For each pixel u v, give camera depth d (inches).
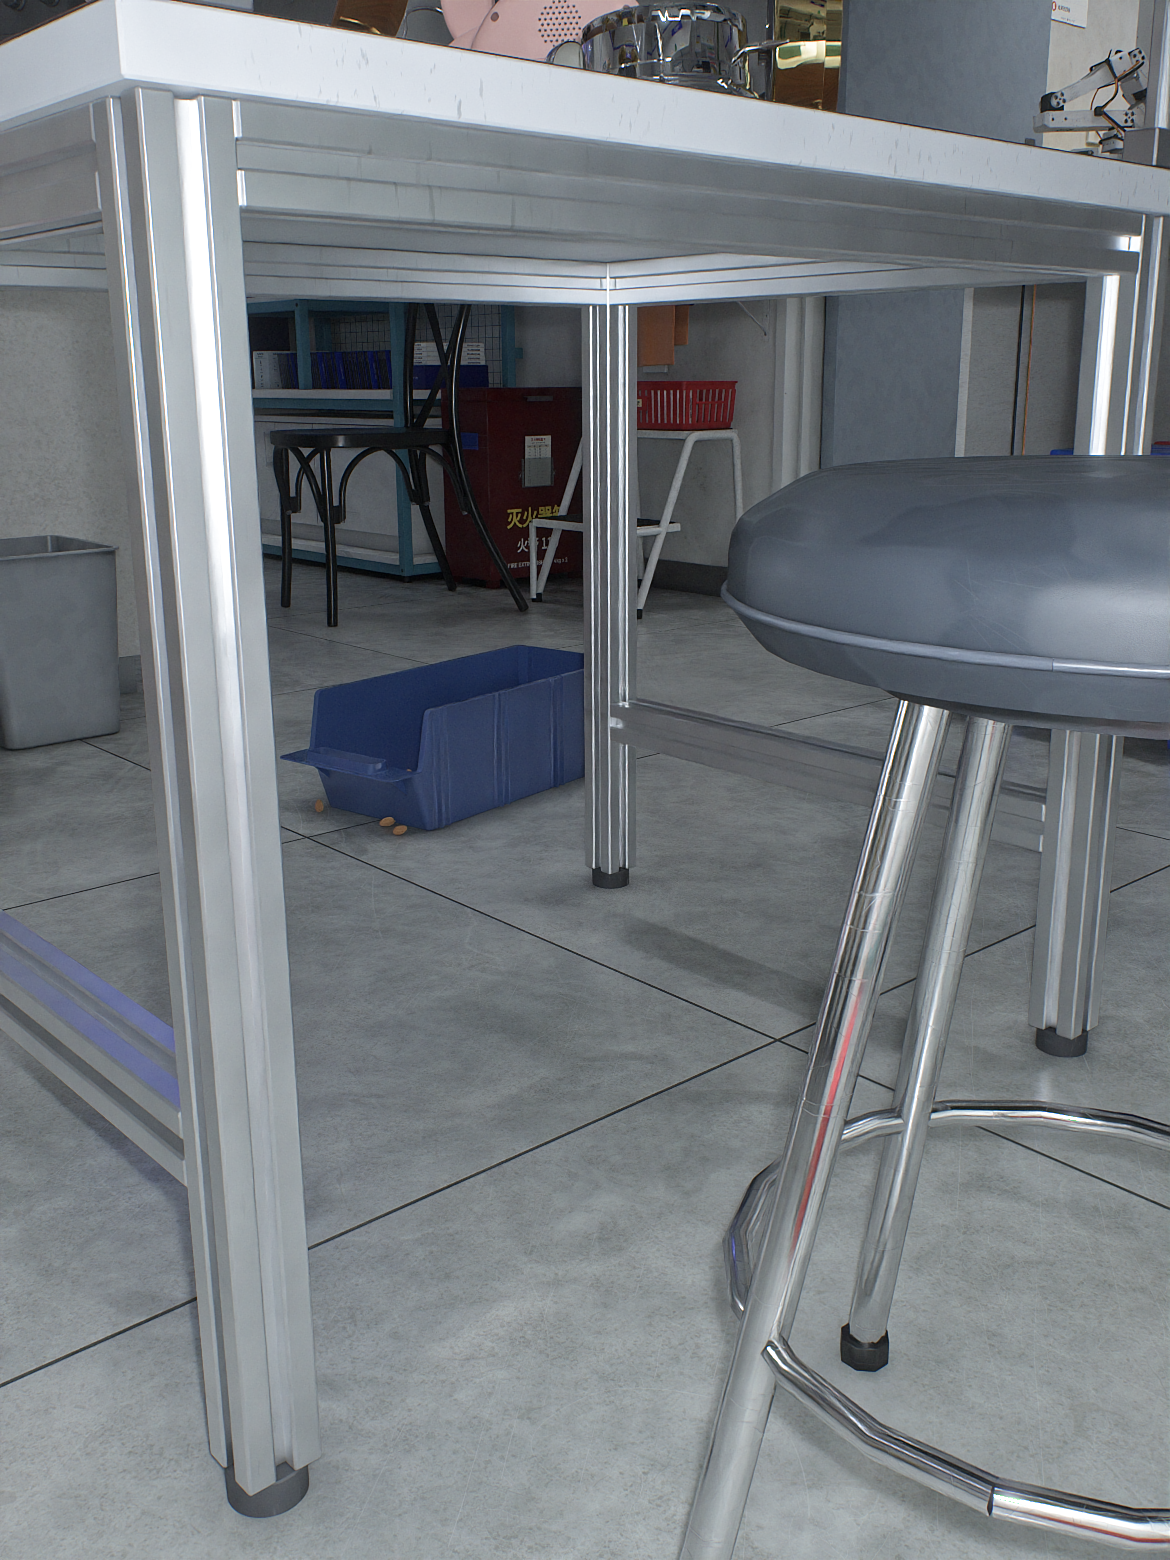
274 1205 28.49
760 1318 23.77
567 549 165.35
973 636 17.76
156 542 25.28
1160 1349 34.82
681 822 76.00
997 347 95.45
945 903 28.54
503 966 57.69
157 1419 32.76
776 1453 31.57
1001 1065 49.12
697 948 59.33
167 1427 32.51
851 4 134.02
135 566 25.61
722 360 146.55
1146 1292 36.97
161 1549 29.12
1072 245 40.25
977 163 36.06
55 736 93.14
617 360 60.25
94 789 83.02
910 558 18.30
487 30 38.77
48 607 90.87
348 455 171.46
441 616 141.64
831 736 93.69
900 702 22.01
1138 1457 31.37
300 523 184.60
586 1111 46.29
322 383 178.58
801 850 71.39
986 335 94.41
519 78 26.68
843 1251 38.80
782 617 20.31
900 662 18.61
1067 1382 33.71
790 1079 48.27
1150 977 56.13
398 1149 44.11
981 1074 48.50
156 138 22.89
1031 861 69.51
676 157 30.06
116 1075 30.71
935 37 142.58
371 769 72.77
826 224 33.44
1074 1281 37.44
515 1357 34.73
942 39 143.32
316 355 178.15
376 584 163.76
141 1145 30.36
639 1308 36.51
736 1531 24.71
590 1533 29.44
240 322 24.41
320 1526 29.67
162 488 24.30
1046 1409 32.84
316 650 124.60
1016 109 153.23
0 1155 43.96
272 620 140.14
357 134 25.17
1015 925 61.51
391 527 167.42
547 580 165.80
